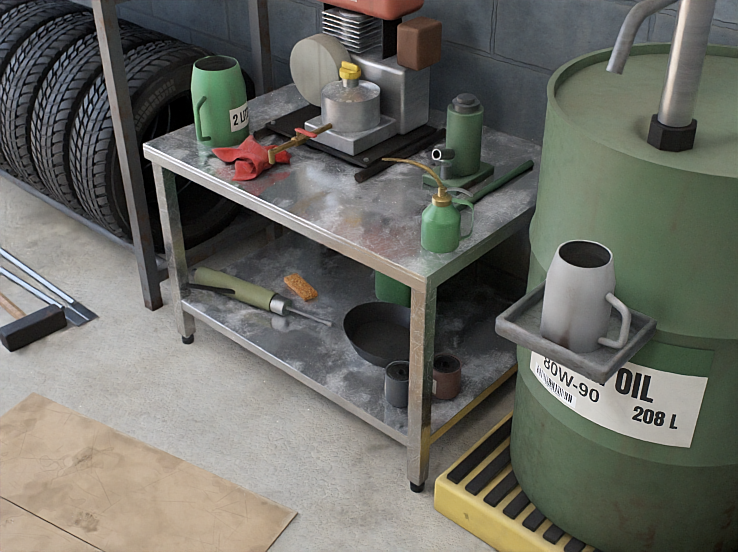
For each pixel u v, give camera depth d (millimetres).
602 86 1667
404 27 2079
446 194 1796
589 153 1464
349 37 2199
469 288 2543
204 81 2158
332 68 2189
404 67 2135
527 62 2193
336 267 2634
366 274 2603
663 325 1504
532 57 2178
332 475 2178
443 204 1791
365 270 2621
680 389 1564
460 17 2270
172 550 1989
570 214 1550
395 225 1928
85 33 2763
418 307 1836
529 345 1426
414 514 2077
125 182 2507
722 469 1666
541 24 2123
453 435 2288
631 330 1468
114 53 2296
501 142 2257
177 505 2095
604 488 1751
